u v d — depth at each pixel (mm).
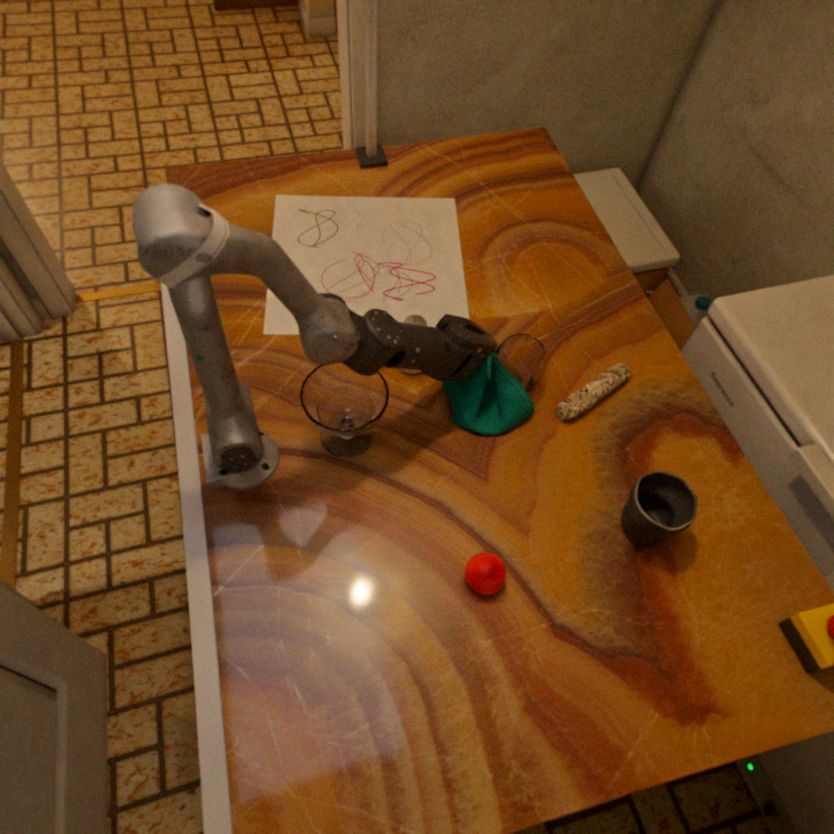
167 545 1815
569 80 2039
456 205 1374
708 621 923
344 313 797
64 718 1347
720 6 1971
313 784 786
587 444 1070
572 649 889
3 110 2795
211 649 864
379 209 1351
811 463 1098
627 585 943
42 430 1987
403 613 901
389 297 1220
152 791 1505
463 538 966
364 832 764
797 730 855
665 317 2000
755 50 1878
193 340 737
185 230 600
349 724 823
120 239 2441
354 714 829
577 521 993
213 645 866
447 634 889
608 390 1106
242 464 901
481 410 1090
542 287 1259
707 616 927
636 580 948
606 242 1339
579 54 1977
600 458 1057
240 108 2925
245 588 906
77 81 2942
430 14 1754
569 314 1225
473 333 970
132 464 1943
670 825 1534
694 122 2161
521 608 915
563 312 1227
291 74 3093
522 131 1527
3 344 2149
